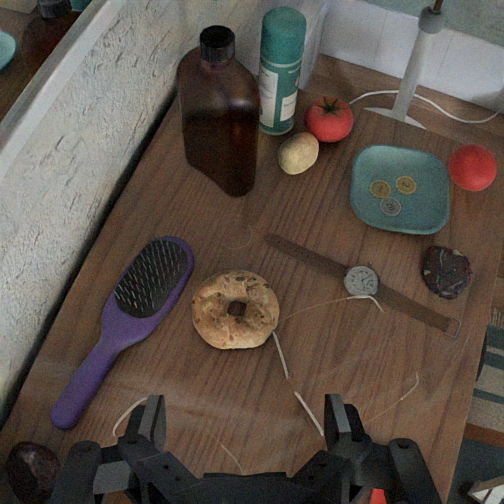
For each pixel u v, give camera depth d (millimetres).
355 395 614
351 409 279
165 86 751
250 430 588
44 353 600
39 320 613
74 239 639
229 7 888
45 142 511
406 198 719
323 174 730
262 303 622
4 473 541
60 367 595
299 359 626
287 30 606
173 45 727
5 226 490
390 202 712
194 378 606
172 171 712
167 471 212
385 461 239
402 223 702
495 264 698
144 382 599
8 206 486
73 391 569
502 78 1773
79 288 636
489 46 1688
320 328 643
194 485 202
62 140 540
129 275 616
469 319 664
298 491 200
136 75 653
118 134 662
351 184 697
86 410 579
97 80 566
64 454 557
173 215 686
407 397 618
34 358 627
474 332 658
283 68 646
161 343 619
